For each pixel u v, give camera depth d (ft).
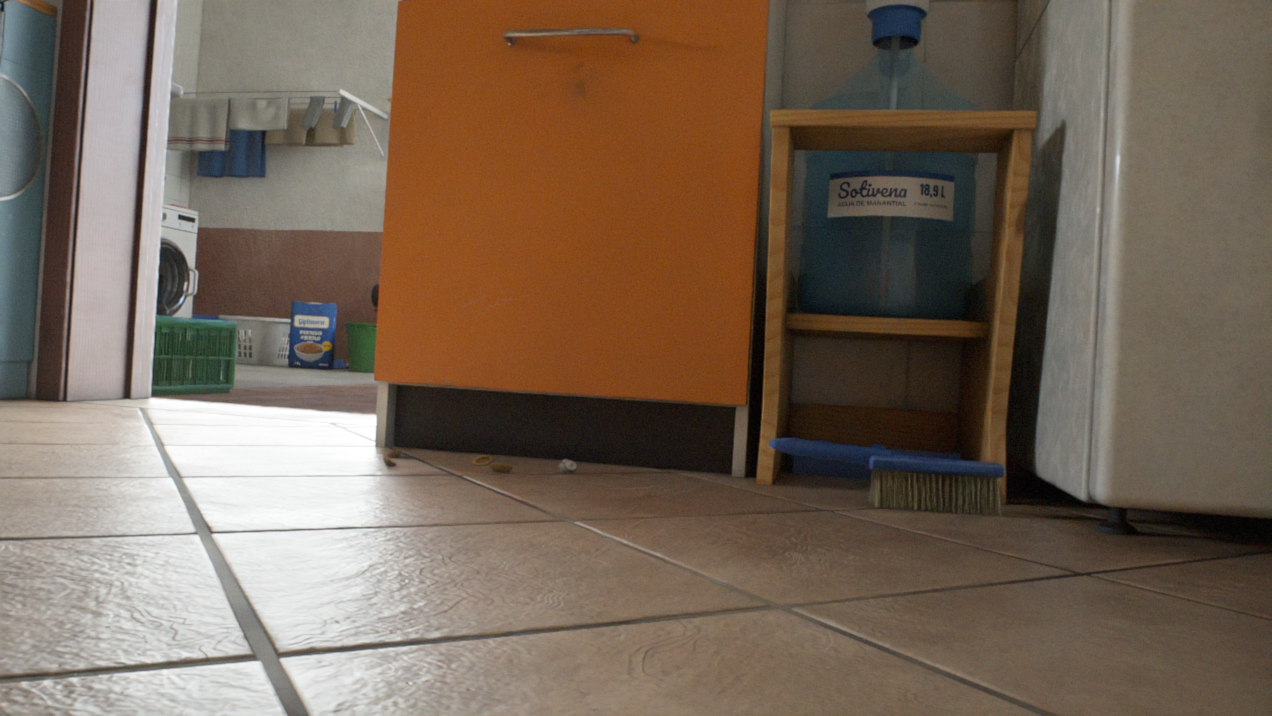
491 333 4.683
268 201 19.771
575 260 4.600
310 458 4.243
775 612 2.052
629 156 4.554
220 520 2.699
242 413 6.462
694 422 4.624
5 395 6.402
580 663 1.637
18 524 2.466
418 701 1.414
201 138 18.600
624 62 4.569
